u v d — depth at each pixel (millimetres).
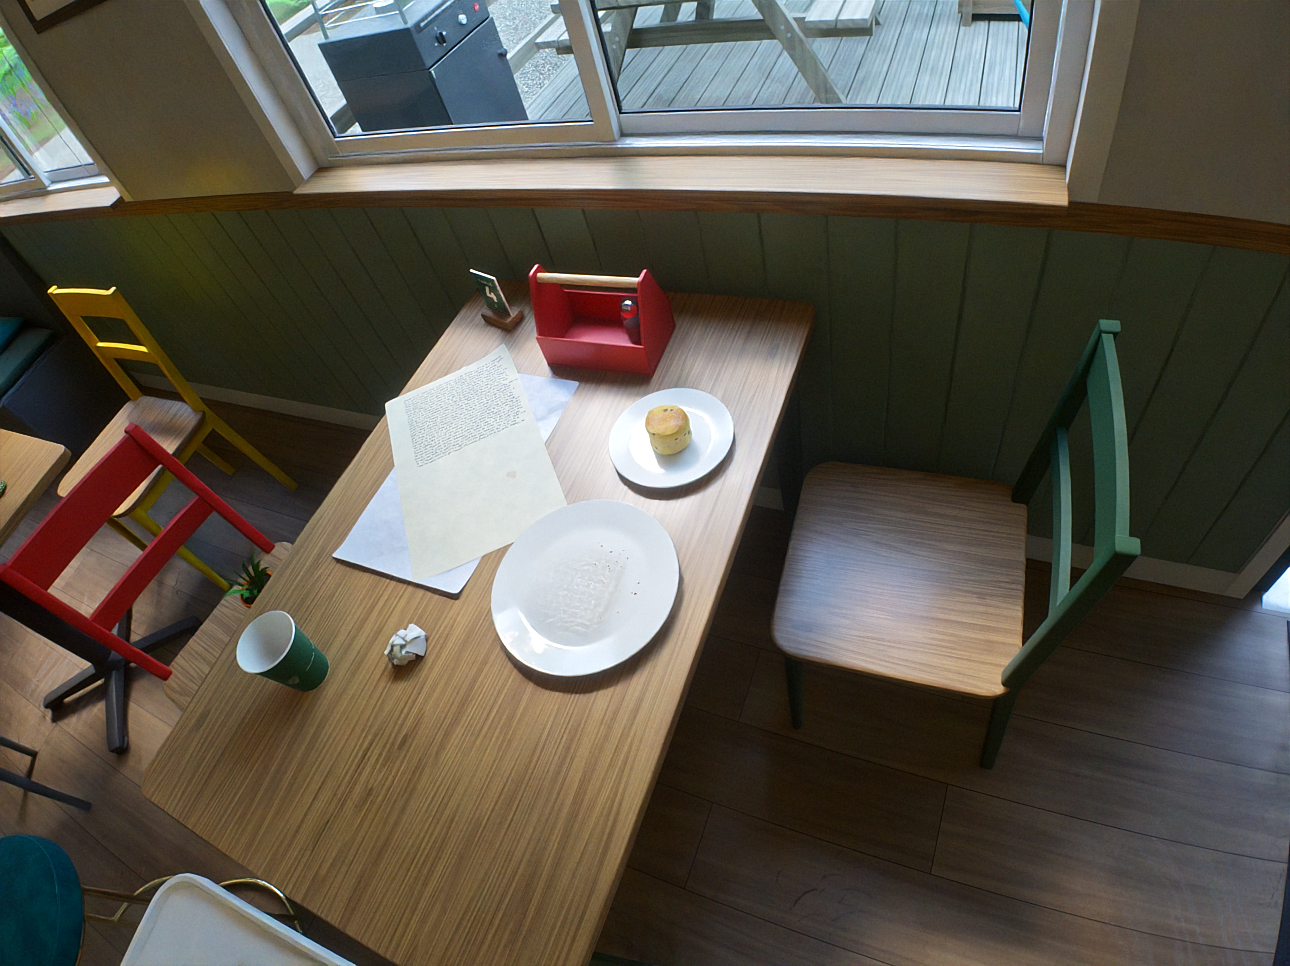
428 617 1004
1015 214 986
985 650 1082
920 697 1493
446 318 1733
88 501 1234
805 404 1495
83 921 983
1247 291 921
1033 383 1219
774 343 1178
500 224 1403
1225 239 878
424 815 830
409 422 1268
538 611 960
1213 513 1280
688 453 1068
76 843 1709
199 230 1827
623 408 1167
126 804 1754
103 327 2656
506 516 1082
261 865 831
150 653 2058
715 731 1552
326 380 2259
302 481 2361
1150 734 1328
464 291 1621
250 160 1525
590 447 1131
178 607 2146
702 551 966
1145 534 1406
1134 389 1140
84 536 1242
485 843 795
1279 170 780
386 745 897
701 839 1423
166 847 1655
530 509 1080
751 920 1310
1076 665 1449
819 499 1320
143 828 1700
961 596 1144
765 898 1329
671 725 836
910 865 1304
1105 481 812
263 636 949
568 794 809
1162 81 770
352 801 860
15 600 1684
